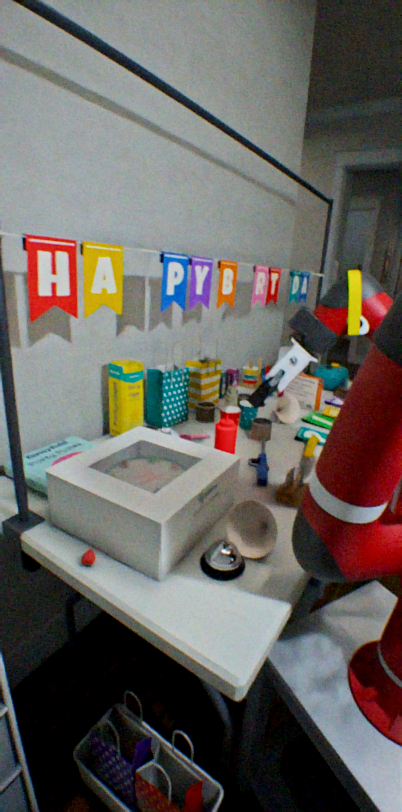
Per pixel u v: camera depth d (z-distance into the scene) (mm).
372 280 714
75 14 834
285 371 796
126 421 1137
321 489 495
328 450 478
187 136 1251
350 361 6421
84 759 915
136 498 658
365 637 775
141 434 920
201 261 1053
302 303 4377
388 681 615
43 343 981
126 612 587
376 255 5827
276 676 706
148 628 563
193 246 1417
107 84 953
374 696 636
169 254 935
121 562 681
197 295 1080
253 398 842
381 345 390
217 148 1401
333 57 2807
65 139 897
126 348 1243
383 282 6144
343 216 4523
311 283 4264
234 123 1454
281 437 1278
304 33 1758
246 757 849
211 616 582
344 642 762
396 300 386
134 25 973
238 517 755
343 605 854
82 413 1147
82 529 719
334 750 573
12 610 1082
